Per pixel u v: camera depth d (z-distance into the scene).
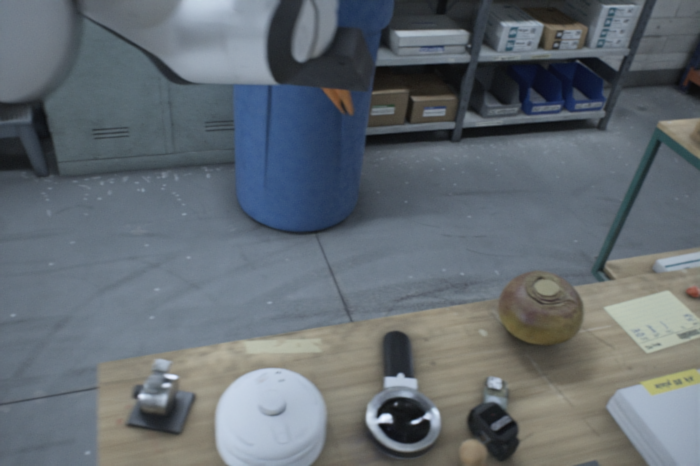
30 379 1.854
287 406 0.785
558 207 2.809
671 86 4.002
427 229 2.597
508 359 0.952
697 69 3.855
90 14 0.453
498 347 0.970
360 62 0.826
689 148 1.712
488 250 2.523
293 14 0.644
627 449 0.845
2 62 0.293
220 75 0.680
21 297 2.105
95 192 2.596
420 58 2.833
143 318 2.079
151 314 2.096
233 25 0.642
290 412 0.779
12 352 1.925
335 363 0.917
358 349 0.942
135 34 0.603
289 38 0.643
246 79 0.677
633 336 1.013
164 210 2.542
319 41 0.769
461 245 2.533
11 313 2.046
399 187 2.823
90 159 2.651
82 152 2.621
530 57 3.004
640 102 3.769
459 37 2.852
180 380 0.869
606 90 3.864
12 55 0.295
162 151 2.725
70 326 2.025
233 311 2.139
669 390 0.871
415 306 2.236
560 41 3.029
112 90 2.494
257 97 2.146
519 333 0.933
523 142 3.252
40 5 0.299
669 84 4.022
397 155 3.040
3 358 1.904
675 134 1.752
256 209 2.470
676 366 0.971
